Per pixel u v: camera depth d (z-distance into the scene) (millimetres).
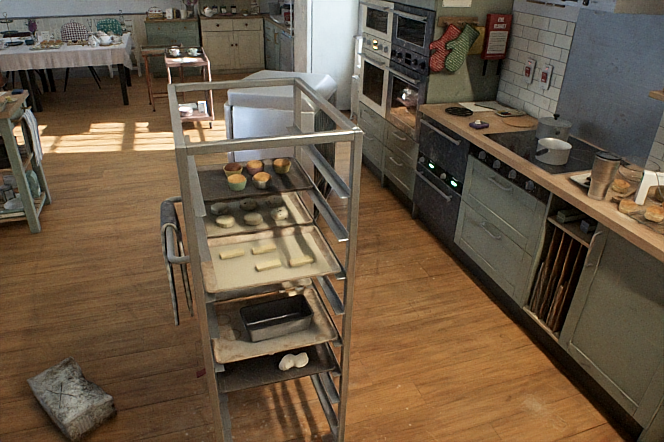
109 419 2077
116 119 5748
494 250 2782
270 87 3331
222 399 1545
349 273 1449
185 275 1636
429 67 3147
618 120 2530
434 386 2309
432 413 2170
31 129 3306
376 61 3838
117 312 2711
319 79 3574
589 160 2483
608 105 2577
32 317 2643
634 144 2457
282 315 1694
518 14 3137
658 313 1809
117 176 4317
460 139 2953
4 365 2326
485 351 2523
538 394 2274
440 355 2491
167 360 2406
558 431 2091
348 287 1474
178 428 2061
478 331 2658
